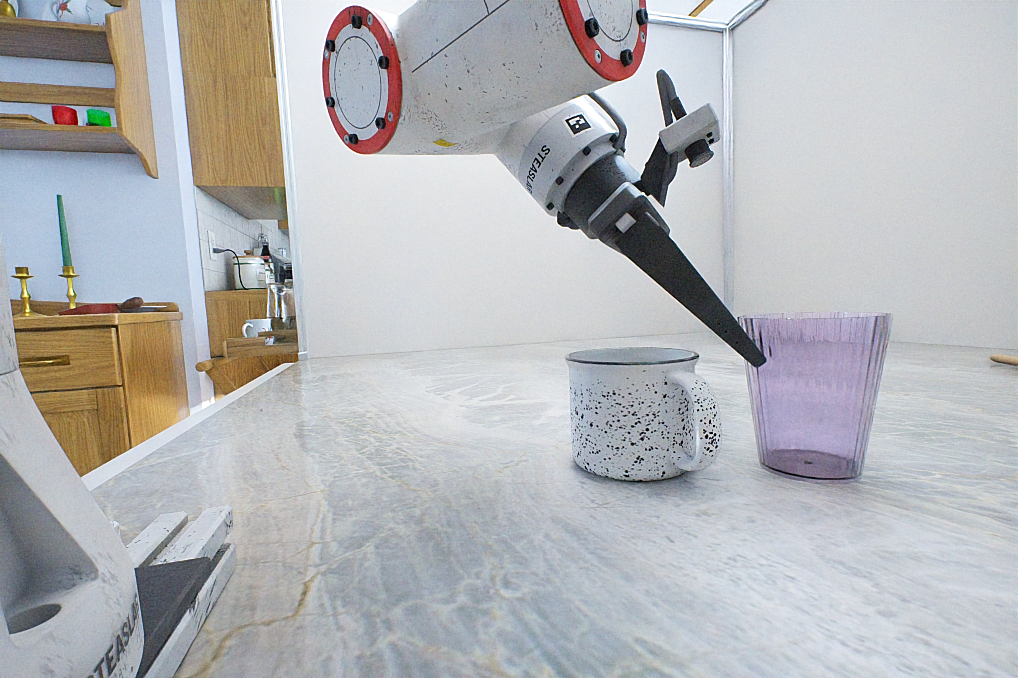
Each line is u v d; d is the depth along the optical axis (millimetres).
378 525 257
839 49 1061
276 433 459
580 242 1312
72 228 1578
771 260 1284
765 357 284
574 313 1323
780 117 1226
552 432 422
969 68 833
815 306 1162
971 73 831
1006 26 782
